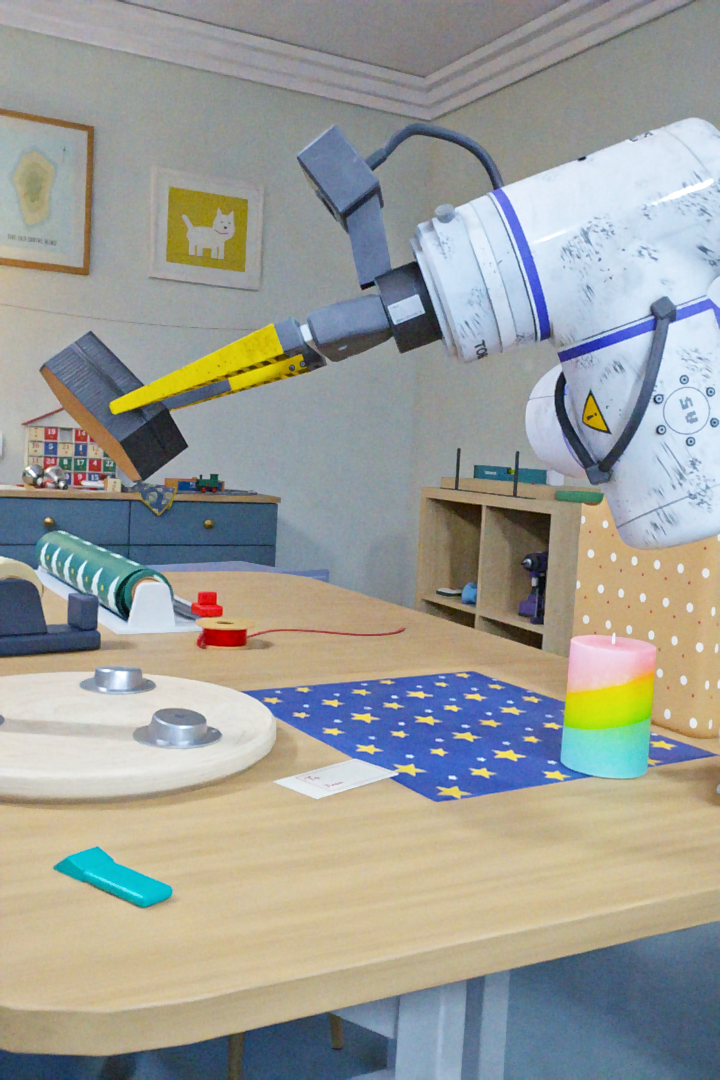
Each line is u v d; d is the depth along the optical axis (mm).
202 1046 1715
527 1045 1769
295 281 4205
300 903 568
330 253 4265
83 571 1463
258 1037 1749
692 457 644
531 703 1047
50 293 3764
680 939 2192
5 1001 456
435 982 530
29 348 3749
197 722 775
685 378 638
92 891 569
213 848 637
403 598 4576
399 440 4501
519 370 3861
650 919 597
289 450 4264
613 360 646
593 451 688
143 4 3709
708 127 636
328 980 500
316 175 656
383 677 1128
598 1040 1796
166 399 742
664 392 640
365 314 651
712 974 2050
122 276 3879
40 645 1146
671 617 972
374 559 4500
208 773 736
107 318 3868
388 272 679
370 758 835
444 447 4300
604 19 3402
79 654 1160
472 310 646
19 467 3772
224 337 4087
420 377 4469
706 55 3083
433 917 560
